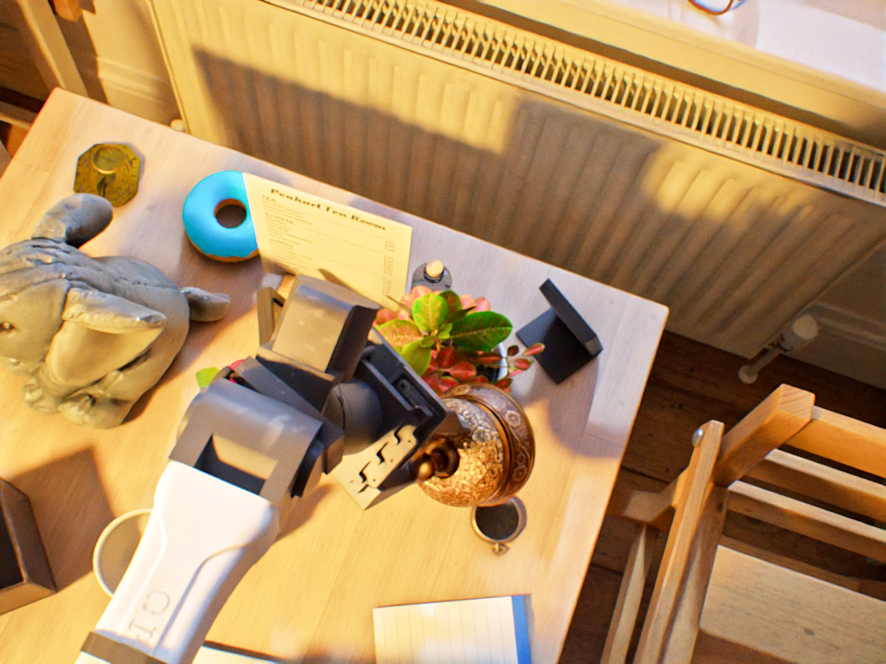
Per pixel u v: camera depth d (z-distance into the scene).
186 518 0.557
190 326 1.061
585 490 1.035
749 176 1.267
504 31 1.271
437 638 0.969
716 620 1.175
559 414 1.060
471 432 0.828
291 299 0.633
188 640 0.534
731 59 1.267
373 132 1.482
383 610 0.974
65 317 0.855
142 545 0.551
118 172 1.103
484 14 1.344
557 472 1.039
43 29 1.556
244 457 0.580
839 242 1.344
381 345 0.774
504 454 0.834
